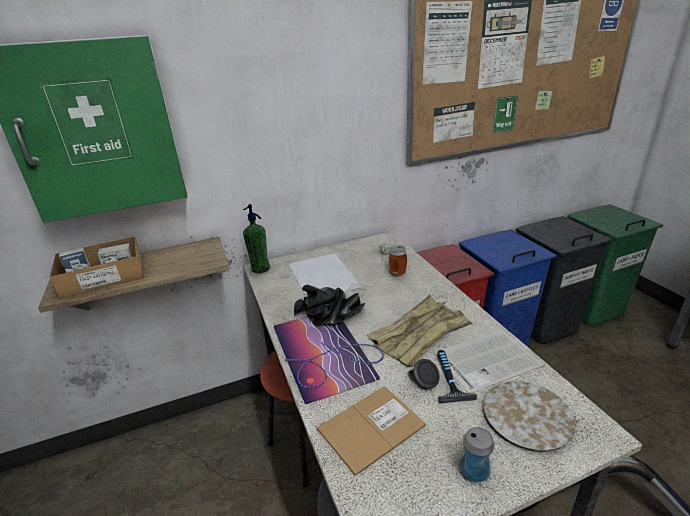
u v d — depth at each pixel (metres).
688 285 2.479
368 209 1.972
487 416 1.067
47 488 1.776
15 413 1.765
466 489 0.921
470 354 1.279
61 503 1.716
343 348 1.327
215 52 1.469
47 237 1.525
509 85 1.946
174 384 1.992
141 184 1.405
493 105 1.960
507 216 2.319
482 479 0.920
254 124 1.620
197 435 1.967
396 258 1.640
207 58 1.468
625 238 2.197
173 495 1.721
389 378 1.213
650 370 2.168
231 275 1.858
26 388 1.736
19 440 1.824
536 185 2.299
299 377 1.230
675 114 2.341
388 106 1.790
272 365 1.681
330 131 1.743
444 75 1.805
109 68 1.238
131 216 1.599
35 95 1.202
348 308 1.484
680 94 2.296
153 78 1.289
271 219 1.814
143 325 1.807
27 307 1.602
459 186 2.109
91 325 1.723
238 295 1.914
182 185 1.455
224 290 1.877
